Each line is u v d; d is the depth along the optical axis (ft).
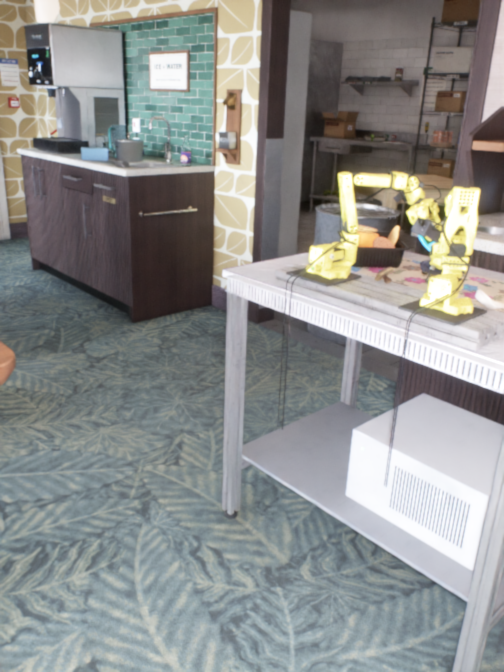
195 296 12.975
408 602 5.549
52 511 6.577
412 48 21.881
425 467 4.997
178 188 11.871
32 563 5.841
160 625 5.209
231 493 6.422
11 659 4.846
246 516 6.614
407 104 22.513
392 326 4.353
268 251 11.894
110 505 6.708
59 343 10.998
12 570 5.746
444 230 4.258
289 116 12.371
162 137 13.407
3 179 17.964
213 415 8.698
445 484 4.887
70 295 13.634
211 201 12.507
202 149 12.451
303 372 10.192
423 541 5.191
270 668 4.852
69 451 7.691
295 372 10.180
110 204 11.782
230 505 6.476
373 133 23.806
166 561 5.930
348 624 5.290
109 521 6.456
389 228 10.844
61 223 13.613
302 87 12.373
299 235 20.655
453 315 4.143
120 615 5.294
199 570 5.832
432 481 4.976
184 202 12.065
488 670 4.906
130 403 8.949
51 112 17.220
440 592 5.677
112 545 6.113
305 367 10.387
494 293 5.201
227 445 6.287
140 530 6.340
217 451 7.813
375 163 24.131
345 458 6.363
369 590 5.669
